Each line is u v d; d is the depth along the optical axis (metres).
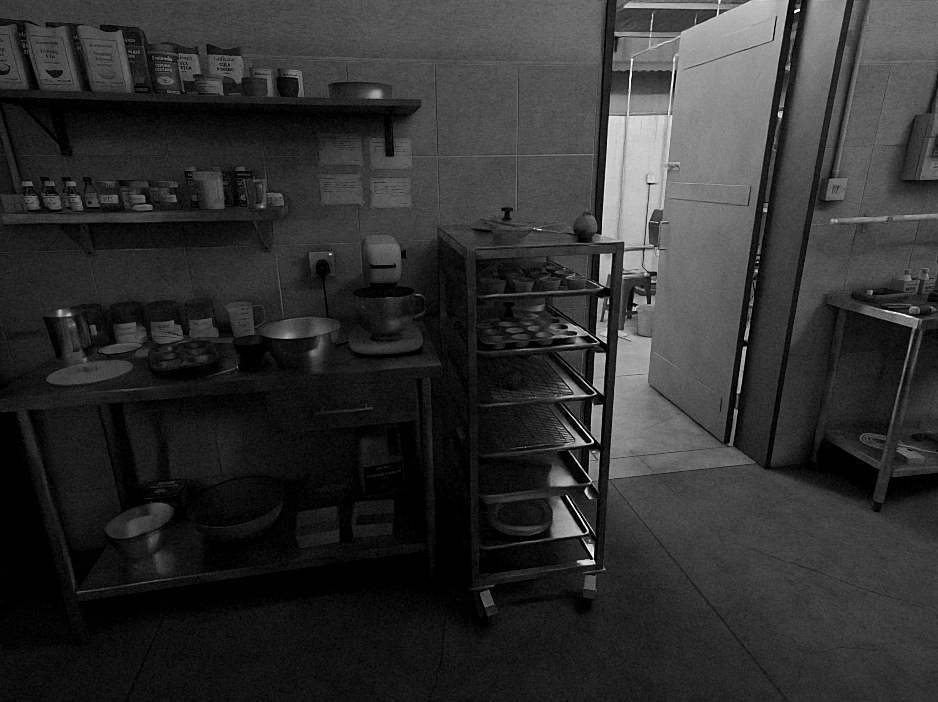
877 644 1.804
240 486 2.157
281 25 1.880
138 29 1.716
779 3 2.455
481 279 1.733
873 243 2.538
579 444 1.811
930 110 2.398
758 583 2.050
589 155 2.188
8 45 1.581
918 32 2.295
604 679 1.677
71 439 2.144
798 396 2.714
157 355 1.774
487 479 1.975
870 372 2.748
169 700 1.643
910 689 1.659
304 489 2.294
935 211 2.547
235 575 1.861
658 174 6.434
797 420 2.755
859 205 2.469
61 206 1.748
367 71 1.960
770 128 2.551
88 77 1.630
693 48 3.097
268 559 1.893
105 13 1.790
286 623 1.896
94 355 1.876
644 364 4.252
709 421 3.142
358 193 2.070
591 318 2.385
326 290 2.153
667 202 3.456
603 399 1.752
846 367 2.714
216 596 2.022
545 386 1.837
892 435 2.347
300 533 2.018
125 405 2.143
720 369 3.007
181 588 2.065
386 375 1.720
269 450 2.301
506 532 1.922
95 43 1.607
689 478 2.718
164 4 1.809
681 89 3.240
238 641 1.831
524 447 1.803
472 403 1.658
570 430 1.953
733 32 2.763
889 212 2.506
